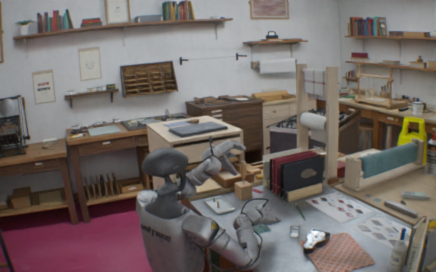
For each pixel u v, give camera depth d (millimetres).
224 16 4260
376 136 3828
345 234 1369
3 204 3157
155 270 1201
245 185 1784
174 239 1079
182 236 1077
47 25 3277
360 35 4392
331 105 1891
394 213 1554
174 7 3803
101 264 2702
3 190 3523
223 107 3873
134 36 3871
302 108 2150
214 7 4187
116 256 2831
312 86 2023
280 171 1726
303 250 1276
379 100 3843
